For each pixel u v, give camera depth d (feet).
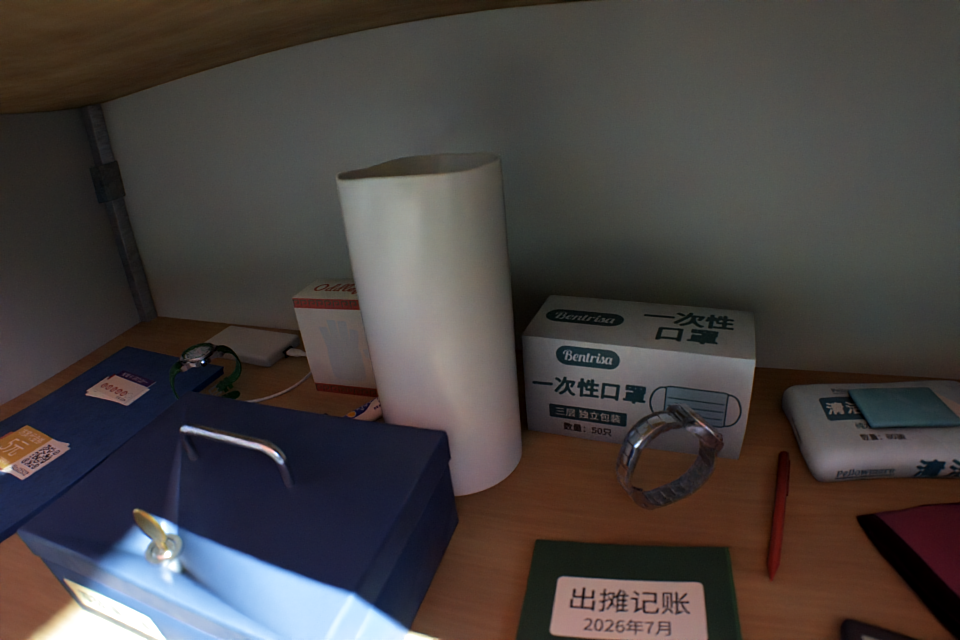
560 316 1.545
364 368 1.793
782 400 1.500
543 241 1.846
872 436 1.201
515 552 1.180
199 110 2.056
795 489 1.231
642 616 0.941
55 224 2.140
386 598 0.890
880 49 1.235
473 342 1.194
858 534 1.059
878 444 1.174
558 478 1.398
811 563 1.017
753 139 1.475
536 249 1.868
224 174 2.160
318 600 0.766
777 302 1.665
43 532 0.891
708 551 1.064
